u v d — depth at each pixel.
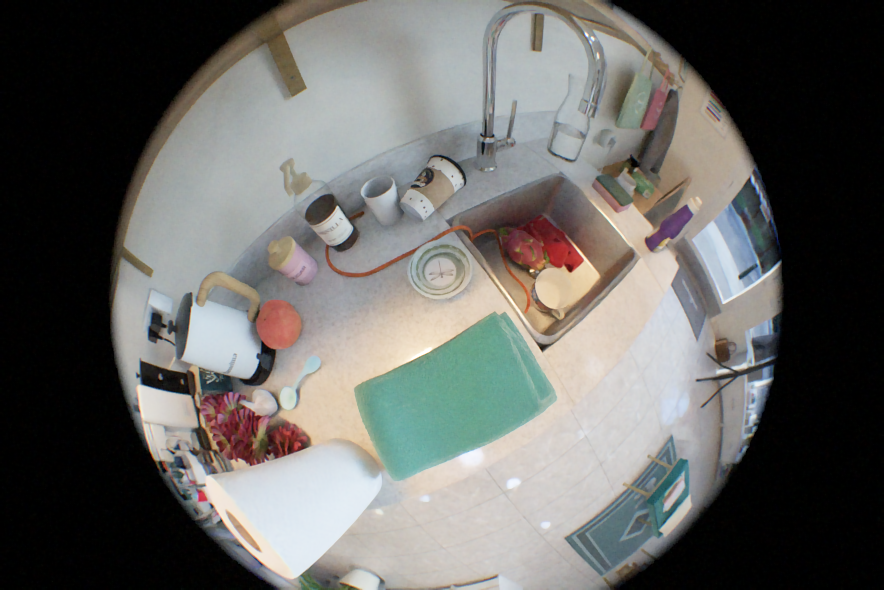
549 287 0.437
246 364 0.236
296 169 0.243
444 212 0.362
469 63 0.205
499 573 0.487
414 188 0.310
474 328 0.272
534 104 0.334
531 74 0.248
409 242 0.346
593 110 0.124
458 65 0.205
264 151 0.178
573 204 0.405
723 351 0.657
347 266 0.342
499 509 0.786
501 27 0.099
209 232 0.190
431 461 0.209
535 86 0.282
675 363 0.913
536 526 0.686
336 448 0.205
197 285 0.223
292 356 0.295
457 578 0.492
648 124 0.409
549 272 0.401
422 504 0.837
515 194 0.372
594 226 0.382
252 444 0.170
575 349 0.265
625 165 0.682
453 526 0.757
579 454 0.857
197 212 0.145
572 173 0.386
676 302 1.069
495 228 0.452
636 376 0.961
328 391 0.272
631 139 0.621
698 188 0.640
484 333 0.265
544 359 0.266
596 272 0.446
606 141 0.517
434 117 0.296
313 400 0.268
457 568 0.560
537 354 0.269
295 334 0.276
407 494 0.212
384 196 0.295
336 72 0.141
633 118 0.356
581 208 0.389
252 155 0.167
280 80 0.099
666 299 1.095
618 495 0.641
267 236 0.291
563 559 0.445
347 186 0.326
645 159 0.725
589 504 0.679
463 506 0.818
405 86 0.215
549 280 0.433
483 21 0.115
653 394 0.884
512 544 0.639
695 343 0.909
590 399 0.971
